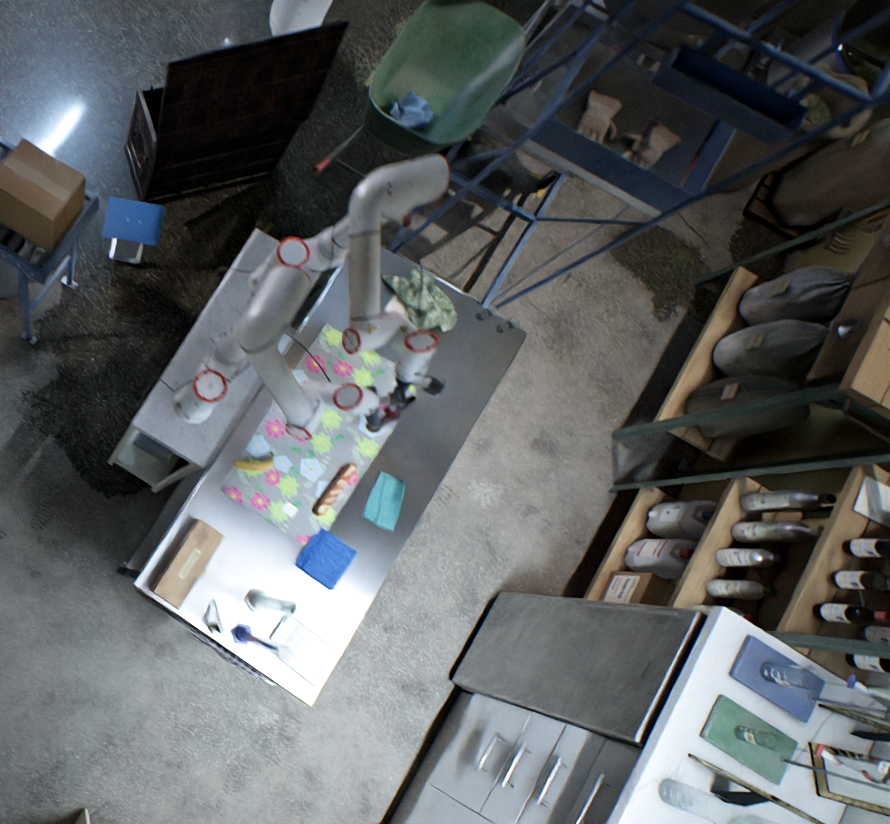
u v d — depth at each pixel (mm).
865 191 2585
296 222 2915
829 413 2312
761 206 2880
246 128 2506
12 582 2623
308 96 2431
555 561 2634
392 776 2485
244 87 2309
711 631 1714
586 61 1919
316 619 1769
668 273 2865
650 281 2858
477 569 2628
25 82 3053
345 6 3126
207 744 2507
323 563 1782
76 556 2642
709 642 1707
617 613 2012
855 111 1390
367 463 1848
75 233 2085
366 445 1857
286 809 2464
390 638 2579
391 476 1840
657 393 2763
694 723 1670
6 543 2652
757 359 2421
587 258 2084
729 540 2153
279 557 1800
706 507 2310
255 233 1968
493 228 2907
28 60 3075
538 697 2085
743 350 2454
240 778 2484
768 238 2895
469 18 2499
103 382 2779
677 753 1657
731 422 2398
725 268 2728
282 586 1785
